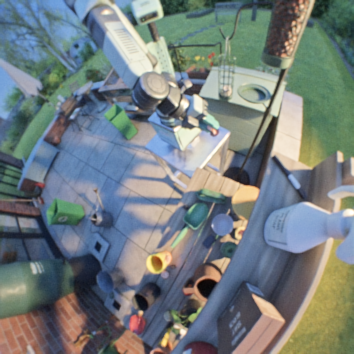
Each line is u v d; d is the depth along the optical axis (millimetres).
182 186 1398
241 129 1107
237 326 143
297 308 128
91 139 2245
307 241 122
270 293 211
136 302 462
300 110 1006
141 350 933
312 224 118
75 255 1636
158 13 192
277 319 110
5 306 340
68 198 1974
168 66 436
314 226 115
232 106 906
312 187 230
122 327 1132
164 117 520
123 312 1243
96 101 2254
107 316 1173
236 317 163
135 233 1519
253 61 2138
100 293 1401
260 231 251
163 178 1624
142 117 2037
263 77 723
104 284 1247
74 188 1991
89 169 2004
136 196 1642
